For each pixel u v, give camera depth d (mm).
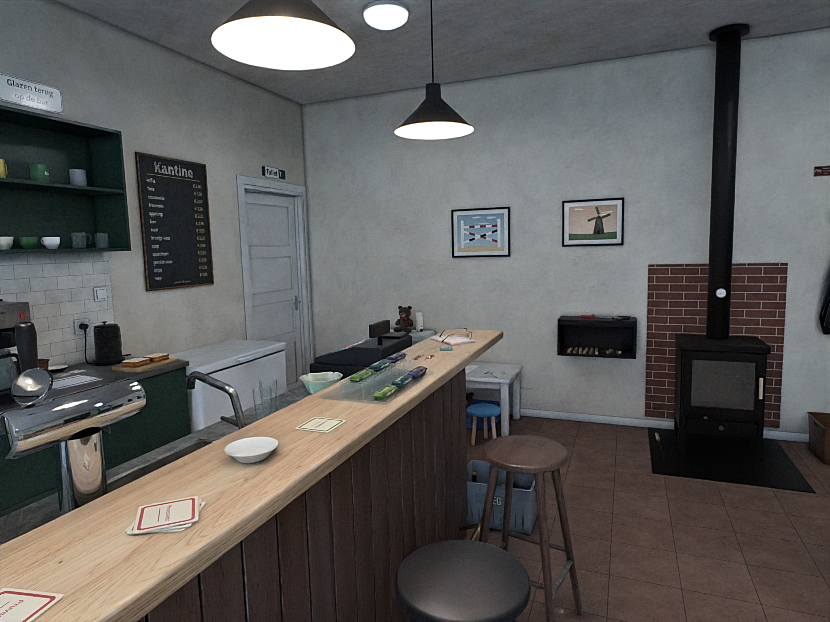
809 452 3793
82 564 738
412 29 3509
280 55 1253
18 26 2817
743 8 3322
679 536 2762
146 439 2898
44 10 2941
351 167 5136
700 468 3569
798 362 3948
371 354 2371
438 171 4816
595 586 2378
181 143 3856
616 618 2173
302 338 5447
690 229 4115
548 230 4514
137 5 3069
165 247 3723
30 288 2888
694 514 2979
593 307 4448
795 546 2645
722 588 2342
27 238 2680
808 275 3865
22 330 977
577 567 2521
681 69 4017
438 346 2278
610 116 4236
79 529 832
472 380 4282
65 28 3051
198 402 3219
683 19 3464
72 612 639
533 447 2096
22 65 2839
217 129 4191
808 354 3919
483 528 2053
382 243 5104
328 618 1479
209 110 4108
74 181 2923
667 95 4071
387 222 5060
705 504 3088
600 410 4520
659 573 2459
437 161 4809
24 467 2310
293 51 1250
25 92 2850
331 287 5370
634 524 2890
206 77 4073
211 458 1105
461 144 4710
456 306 4897
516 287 4670
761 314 3994
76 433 935
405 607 1204
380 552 1790
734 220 3999
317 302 5452
